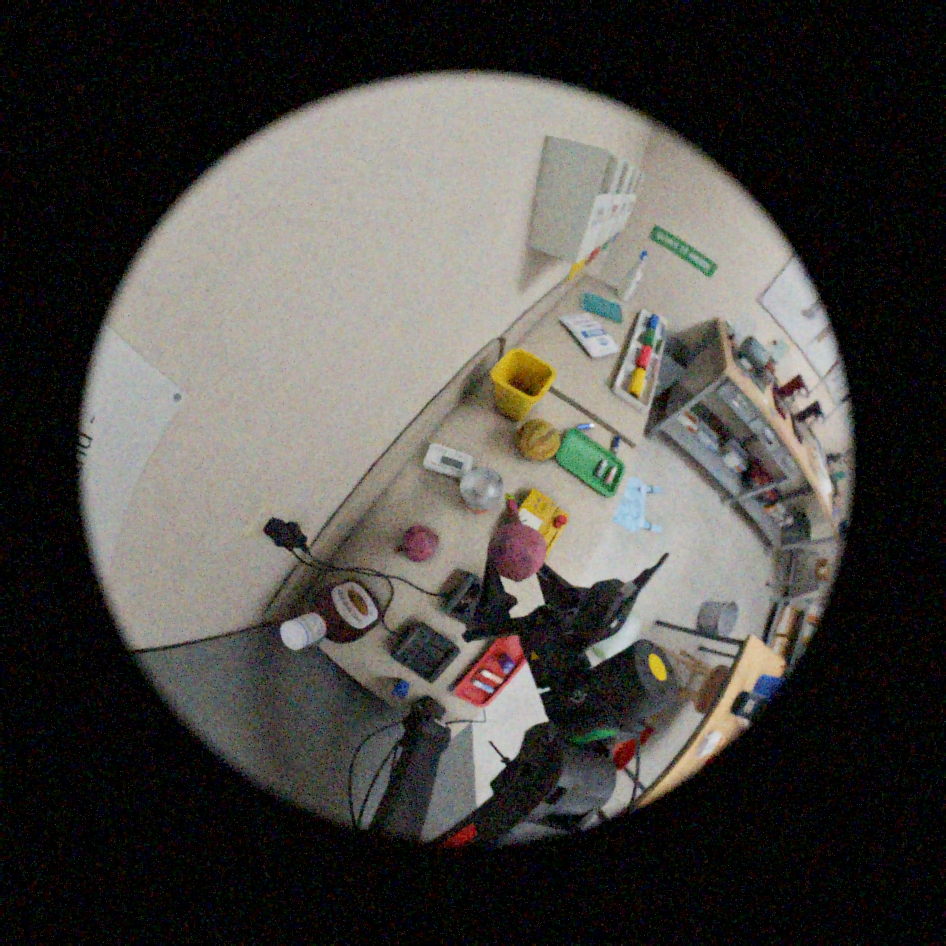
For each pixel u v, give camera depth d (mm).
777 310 559
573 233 334
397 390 400
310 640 230
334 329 222
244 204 67
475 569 472
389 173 128
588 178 218
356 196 129
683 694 654
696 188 437
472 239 289
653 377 680
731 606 940
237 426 179
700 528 1346
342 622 301
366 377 316
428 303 322
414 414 504
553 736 97
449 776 233
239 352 144
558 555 481
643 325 762
